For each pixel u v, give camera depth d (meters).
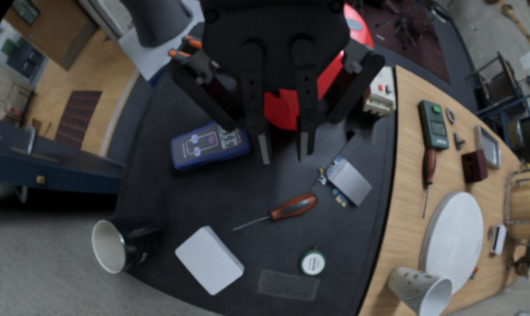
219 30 0.072
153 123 0.284
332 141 0.300
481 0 0.858
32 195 0.209
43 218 0.191
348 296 0.263
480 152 0.273
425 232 0.287
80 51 1.261
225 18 0.067
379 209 0.289
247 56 0.079
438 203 0.299
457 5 1.442
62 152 0.373
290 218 0.278
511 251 0.301
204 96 0.103
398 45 1.477
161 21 0.381
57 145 0.458
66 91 1.161
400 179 0.299
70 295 0.105
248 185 0.281
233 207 0.274
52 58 0.797
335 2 0.063
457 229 0.271
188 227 0.264
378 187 0.294
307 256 0.259
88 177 0.307
